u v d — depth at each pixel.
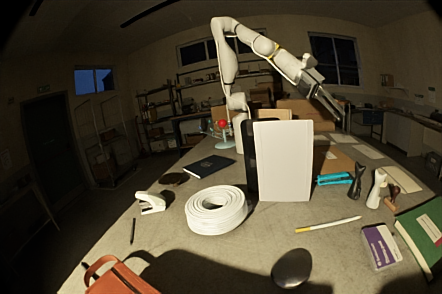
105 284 0.157
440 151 1.127
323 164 0.648
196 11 2.266
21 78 0.700
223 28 0.588
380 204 0.347
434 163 1.147
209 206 0.485
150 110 3.717
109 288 0.152
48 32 0.678
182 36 3.142
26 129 1.153
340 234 0.311
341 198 0.429
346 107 2.749
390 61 2.094
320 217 0.383
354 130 3.341
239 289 0.247
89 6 0.867
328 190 0.482
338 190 0.469
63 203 1.989
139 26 2.192
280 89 3.131
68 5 0.537
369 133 3.262
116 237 0.396
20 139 0.973
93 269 0.223
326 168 0.611
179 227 0.435
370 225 0.298
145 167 3.392
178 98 3.811
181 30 3.014
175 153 4.021
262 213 0.448
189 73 3.522
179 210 0.512
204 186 0.641
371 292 0.151
